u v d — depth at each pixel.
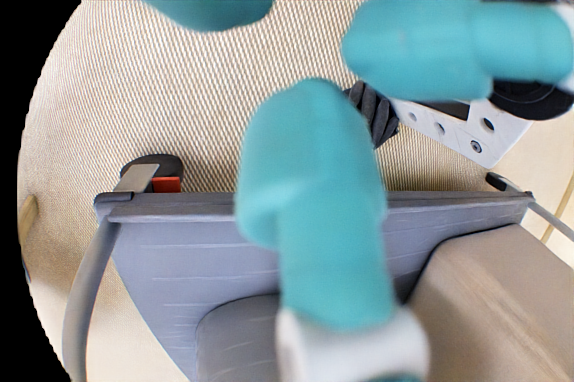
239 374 0.187
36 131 0.128
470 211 0.382
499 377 0.227
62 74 0.133
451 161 0.549
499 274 0.313
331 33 0.310
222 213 0.196
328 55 0.328
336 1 0.284
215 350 0.216
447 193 0.354
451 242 0.375
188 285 0.236
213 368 0.198
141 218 0.162
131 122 0.252
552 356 0.171
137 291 0.209
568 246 1.239
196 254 0.221
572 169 1.162
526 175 0.785
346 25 0.311
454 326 0.325
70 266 0.272
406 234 0.336
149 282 0.211
